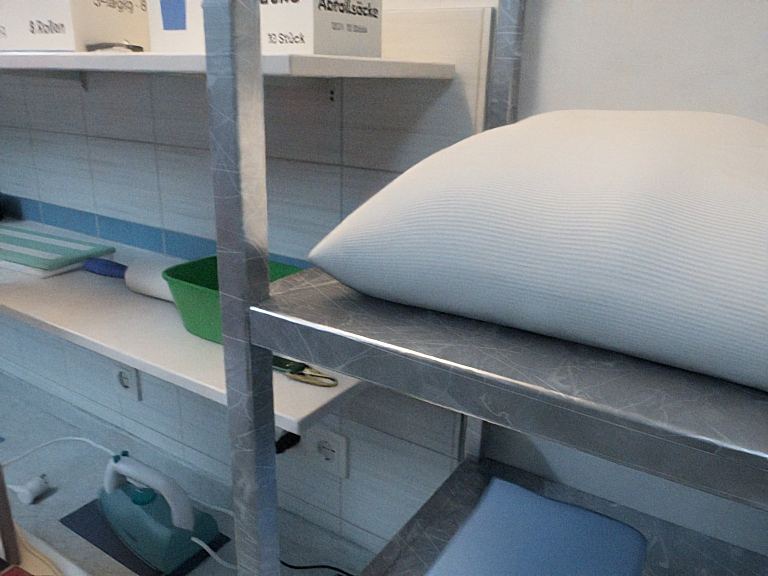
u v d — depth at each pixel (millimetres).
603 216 323
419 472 946
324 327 372
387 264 384
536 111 718
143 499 1098
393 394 934
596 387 307
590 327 336
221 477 1228
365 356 359
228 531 1154
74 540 1119
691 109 632
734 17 592
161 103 1043
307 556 1099
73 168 1229
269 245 992
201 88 984
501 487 733
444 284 372
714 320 294
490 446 873
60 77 1103
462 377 327
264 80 745
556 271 333
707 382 315
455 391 332
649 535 729
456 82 753
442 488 806
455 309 382
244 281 398
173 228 1110
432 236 367
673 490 746
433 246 367
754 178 314
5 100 1300
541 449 830
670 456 277
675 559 693
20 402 1573
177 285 768
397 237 378
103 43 735
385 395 943
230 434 446
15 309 877
